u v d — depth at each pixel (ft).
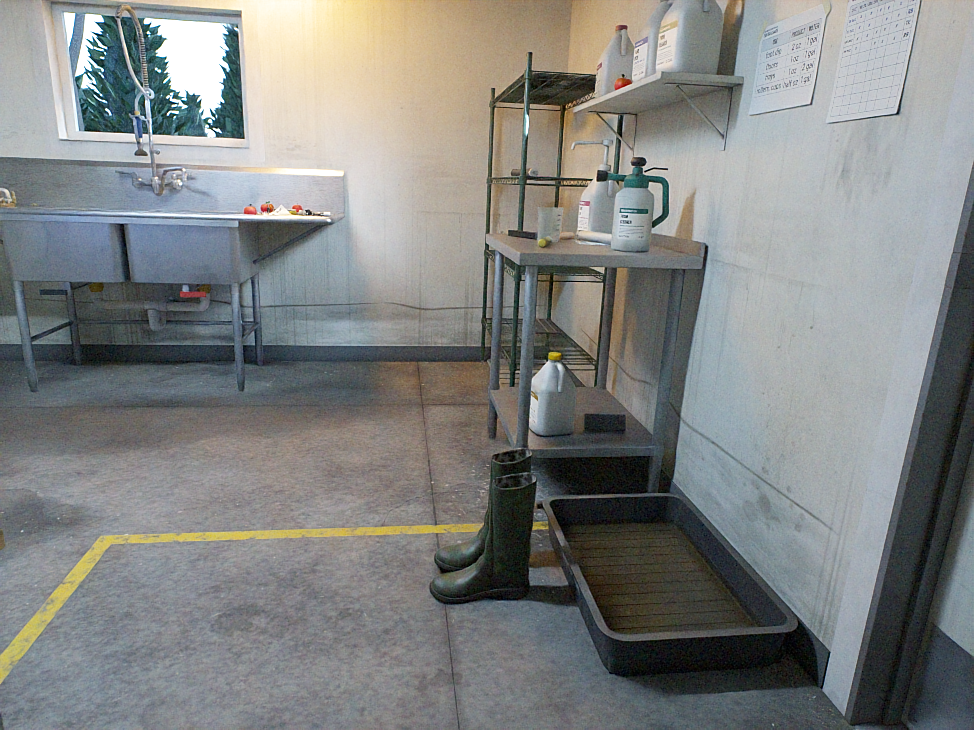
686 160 7.139
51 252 9.975
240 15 11.456
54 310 12.113
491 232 12.773
